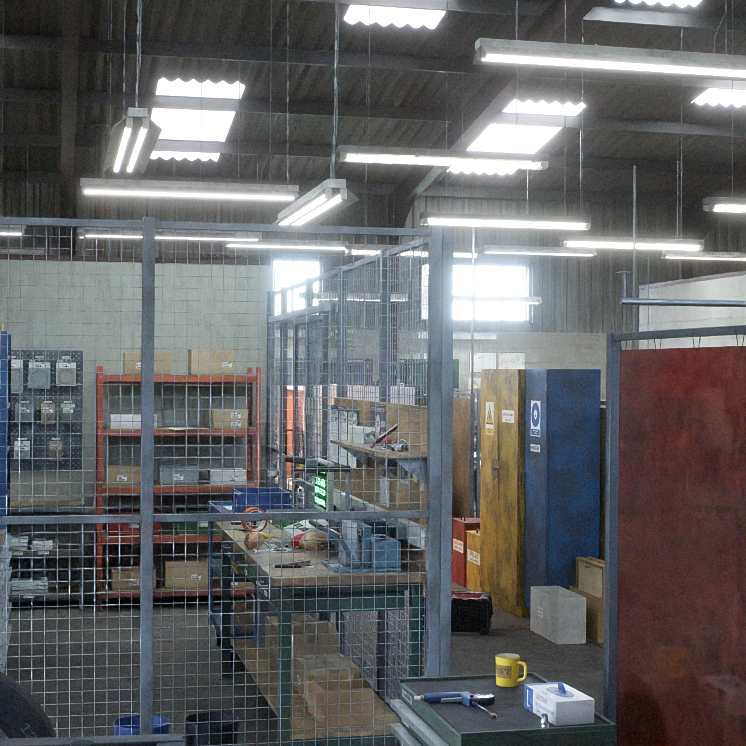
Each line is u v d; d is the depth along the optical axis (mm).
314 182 20552
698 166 20133
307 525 7316
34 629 9375
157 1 14097
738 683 7070
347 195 6769
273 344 10825
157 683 7791
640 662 7300
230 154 19193
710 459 13646
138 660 8406
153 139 6833
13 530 10437
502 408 10329
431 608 5905
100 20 14501
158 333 10678
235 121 17896
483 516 10771
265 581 6259
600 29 15204
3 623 6892
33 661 8343
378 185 20770
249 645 7786
